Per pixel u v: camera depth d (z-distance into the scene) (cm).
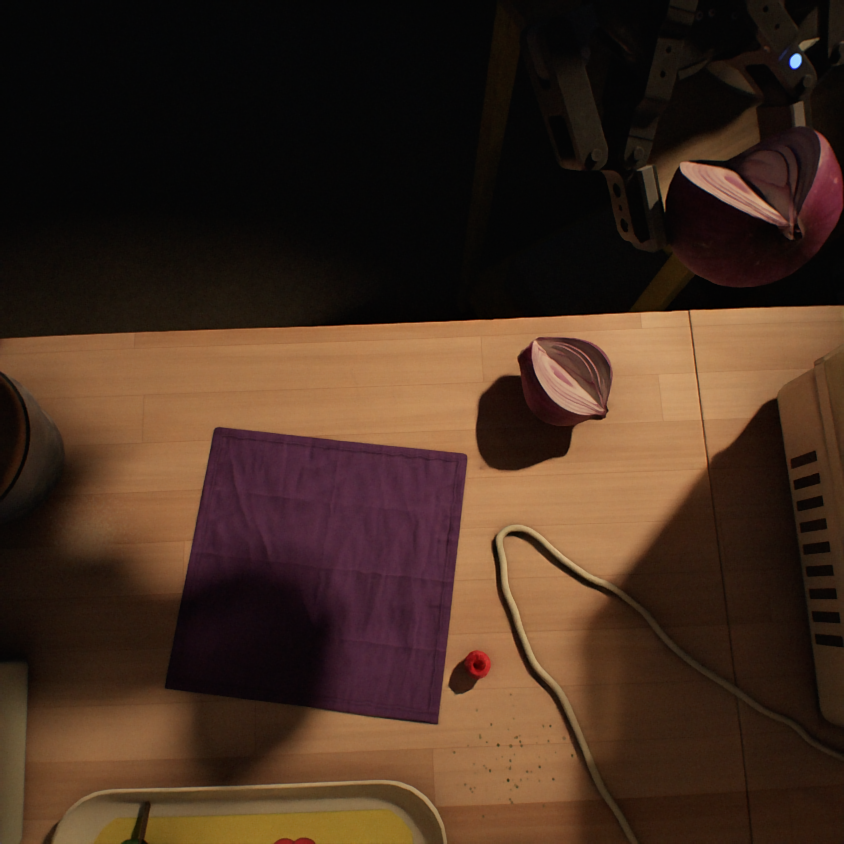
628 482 57.5
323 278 155.5
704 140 68.4
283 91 164.7
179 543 56.6
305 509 57.0
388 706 54.1
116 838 52.1
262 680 54.4
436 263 156.2
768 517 57.0
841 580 49.4
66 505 57.3
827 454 50.8
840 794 52.9
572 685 54.5
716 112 69.0
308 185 159.9
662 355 59.6
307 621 55.3
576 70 26.8
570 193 159.4
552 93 27.7
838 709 50.0
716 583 56.0
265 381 59.3
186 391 59.1
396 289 155.0
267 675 54.5
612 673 54.6
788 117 30.2
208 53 166.8
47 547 56.6
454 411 58.7
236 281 155.4
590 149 28.2
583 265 129.0
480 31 167.8
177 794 51.6
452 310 154.0
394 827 52.2
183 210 158.8
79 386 59.2
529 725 53.9
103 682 54.6
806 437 53.0
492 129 91.8
